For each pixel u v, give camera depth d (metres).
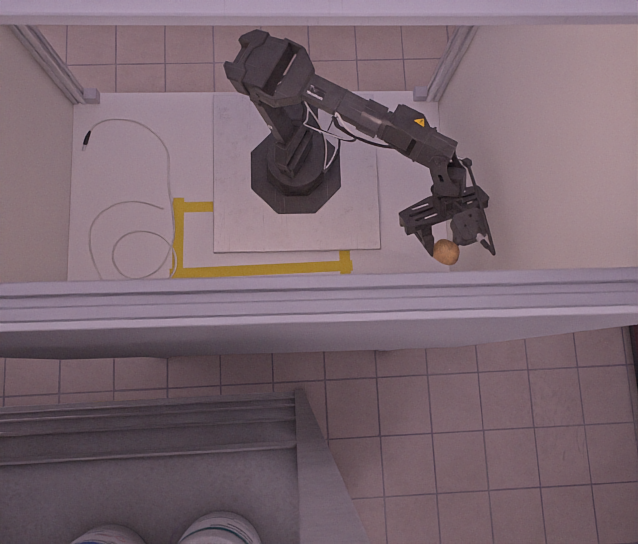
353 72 2.348
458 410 2.148
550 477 2.126
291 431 0.955
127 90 2.286
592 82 0.700
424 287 0.452
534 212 0.873
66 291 0.432
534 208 0.873
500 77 0.999
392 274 0.447
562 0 0.475
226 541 0.523
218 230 1.323
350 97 0.921
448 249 1.040
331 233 1.336
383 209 1.363
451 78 1.296
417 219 0.980
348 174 1.361
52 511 0.610
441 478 2.105
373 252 1.345
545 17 0.476
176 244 1.324
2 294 0.429
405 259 1.346
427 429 2.131
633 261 0.624
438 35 2.394
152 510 0.615
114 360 2.116
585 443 2.152
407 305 0.443
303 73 0.918
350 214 1.345
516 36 0.927
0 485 0.611
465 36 1.147
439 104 1.403
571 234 0.760
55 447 0.932
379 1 0.466
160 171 1.351
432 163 0.908
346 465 2.096
